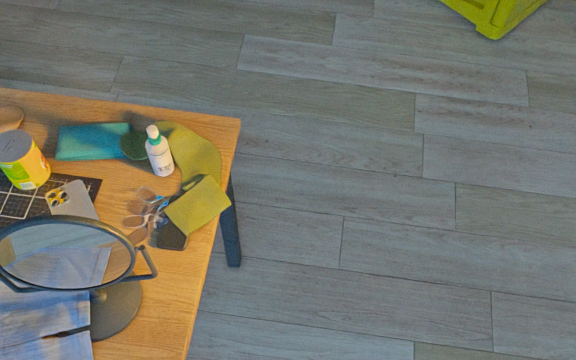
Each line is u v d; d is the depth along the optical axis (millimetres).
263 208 1975
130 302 1004
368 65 2345
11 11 2410
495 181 2078
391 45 2411
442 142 2159
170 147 1131
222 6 2486
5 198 1111
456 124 2207
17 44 2316
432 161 2111
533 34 2486
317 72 2312
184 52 2335
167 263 1060
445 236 1952
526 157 2141
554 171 2114
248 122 2164
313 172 2062
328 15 2488
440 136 2173
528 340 1777
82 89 2211
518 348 1763
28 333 965
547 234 1975
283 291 1822
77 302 992
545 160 2138
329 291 1829
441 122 2208
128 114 1234
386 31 2453
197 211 1103
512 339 1776
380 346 1746
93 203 1115
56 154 1157
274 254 1888
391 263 1890
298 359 1714
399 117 2211
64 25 2382
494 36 2424
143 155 1169
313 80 2289
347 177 2058
